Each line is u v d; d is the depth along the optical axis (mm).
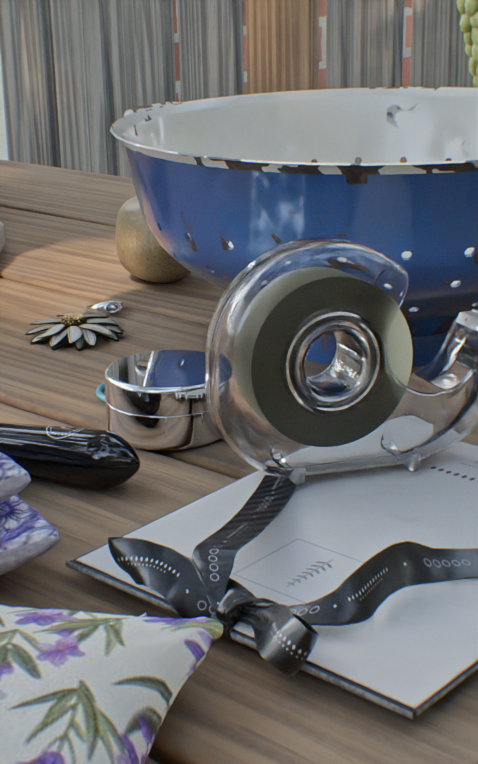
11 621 304
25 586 377
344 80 1478
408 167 466
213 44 1593
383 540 383
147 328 623
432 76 1401
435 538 384
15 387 545
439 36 1385
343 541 383
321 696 319
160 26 1644
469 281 499
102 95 1742
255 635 323
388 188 473
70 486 444
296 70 1519
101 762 260
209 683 326
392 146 687
